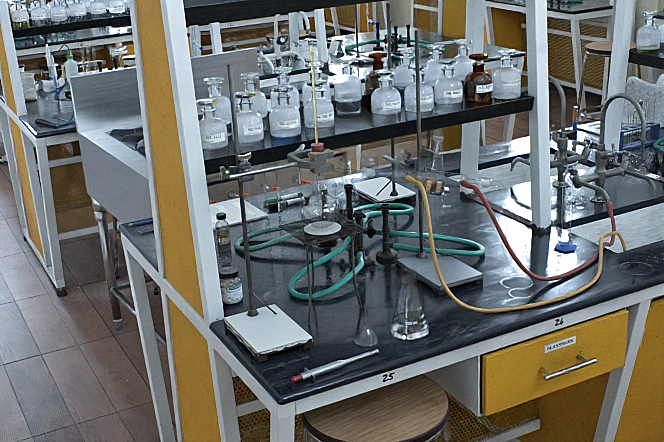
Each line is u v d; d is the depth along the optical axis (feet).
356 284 7.662
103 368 12.054
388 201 9.329
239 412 7.465
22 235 16.771
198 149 6.809
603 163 9.025
